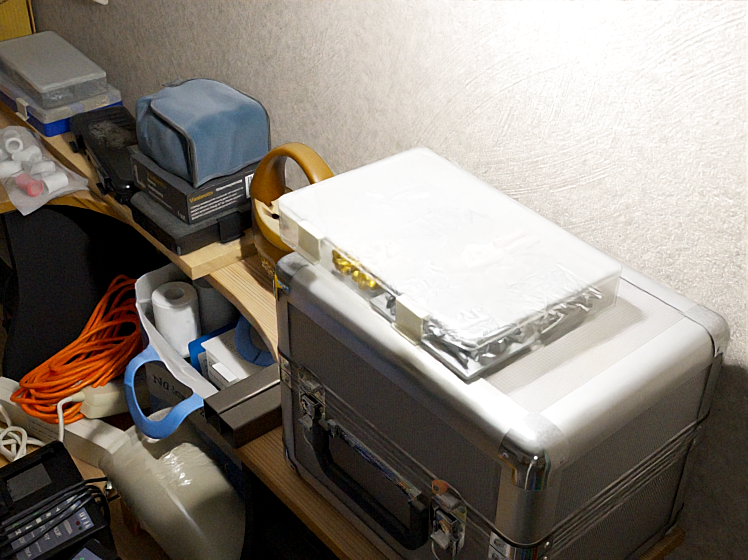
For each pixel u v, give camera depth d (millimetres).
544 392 726
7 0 1713
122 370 1495
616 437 743
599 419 712
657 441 802
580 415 706
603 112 858
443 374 739
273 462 1013
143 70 1525
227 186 1273
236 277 1274
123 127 1490
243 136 1254
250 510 1098
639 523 862
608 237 907
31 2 1774
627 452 771
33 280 1504
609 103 849
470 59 961
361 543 931
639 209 867
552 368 747
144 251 1616
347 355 817
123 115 1520
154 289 1408
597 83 851
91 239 1538
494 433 701
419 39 1007
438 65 999
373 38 1064
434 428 757
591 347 768
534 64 899
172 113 1234
